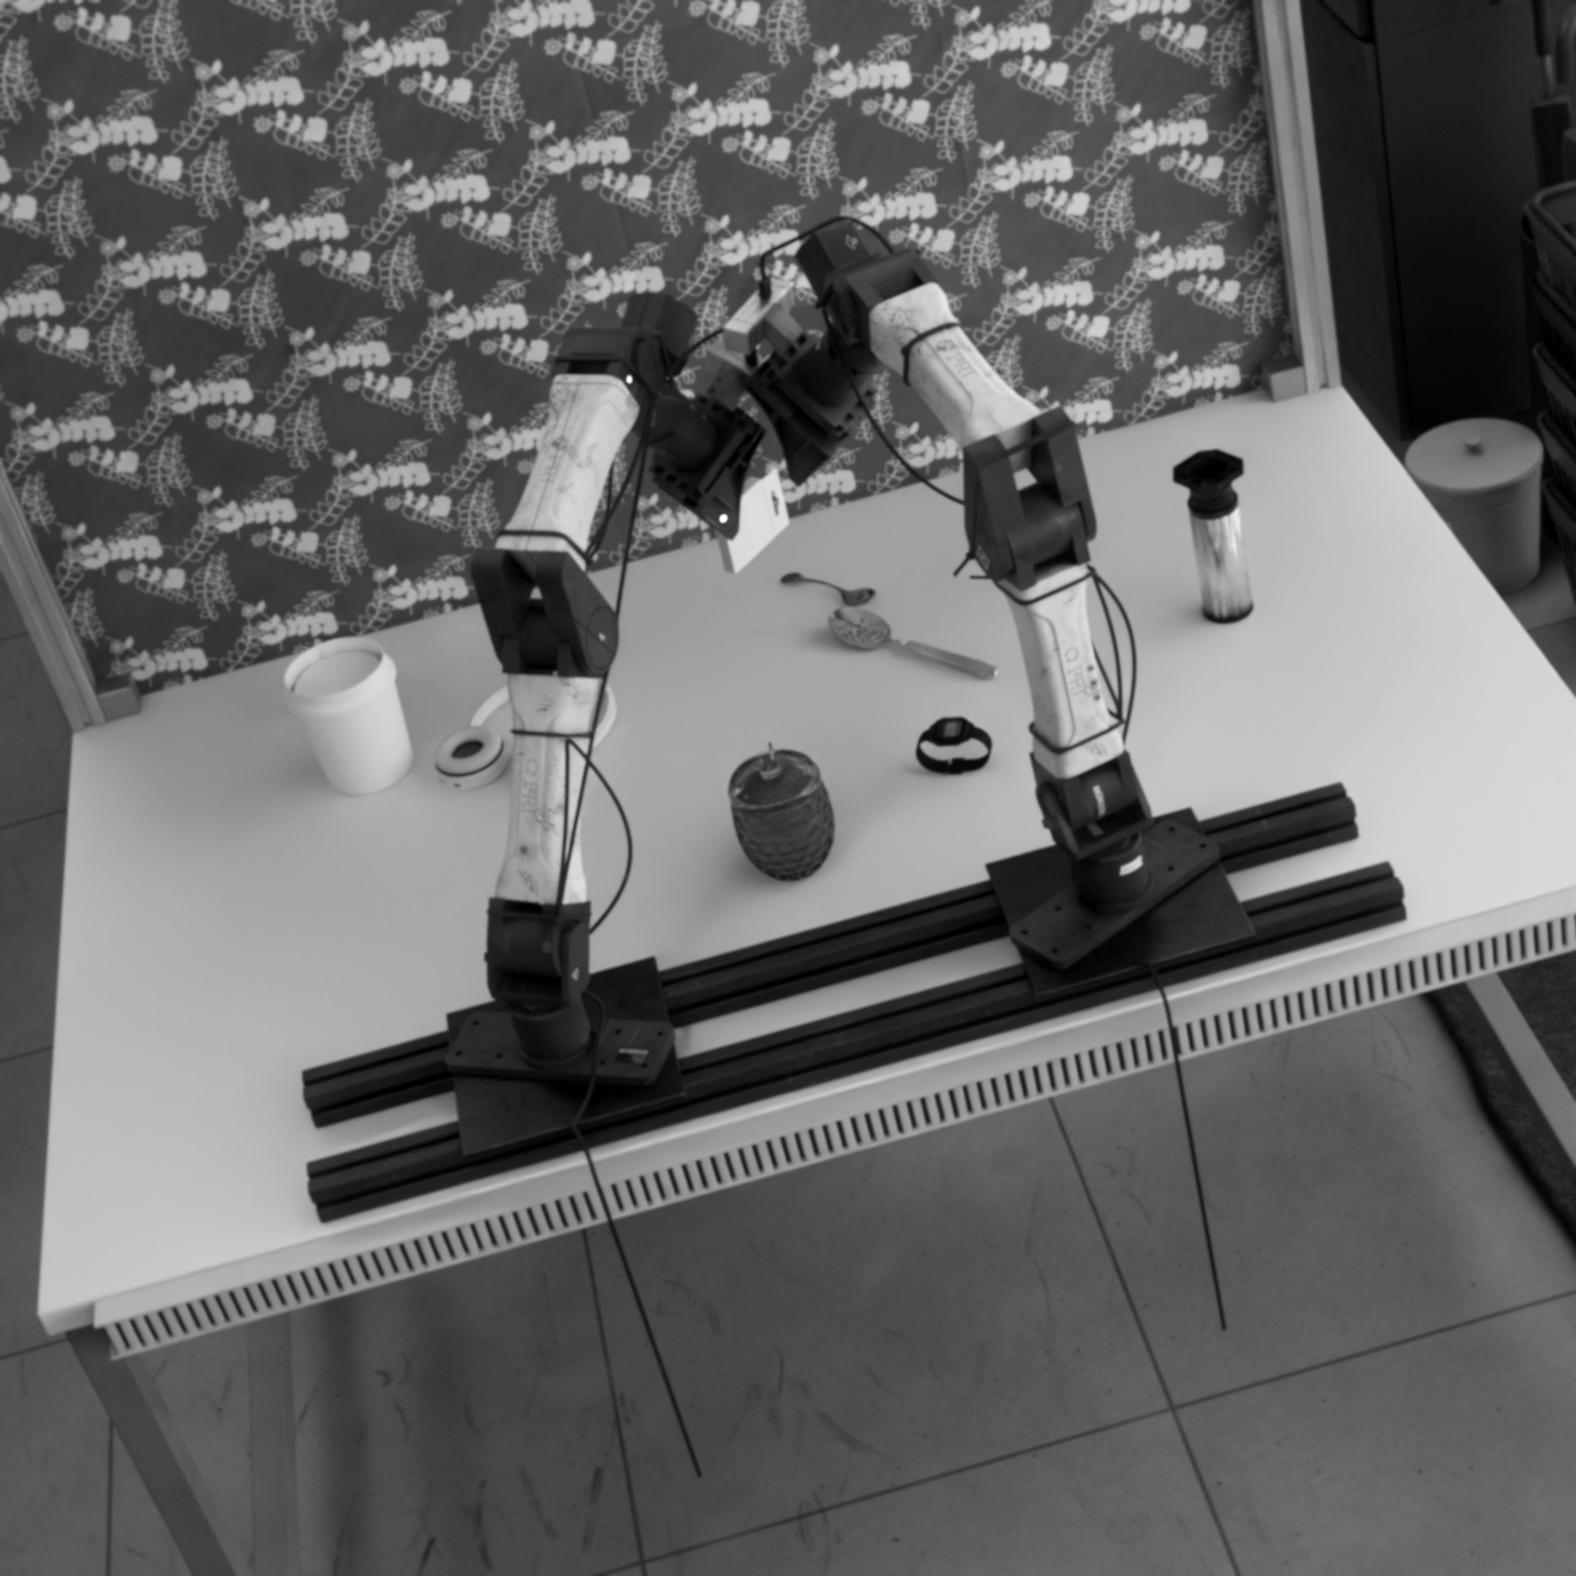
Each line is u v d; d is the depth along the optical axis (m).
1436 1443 3.015
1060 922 2.502
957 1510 3.072
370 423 3.100
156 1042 2.720
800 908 2.684
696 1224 3.503
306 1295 2.453
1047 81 3.020
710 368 2.644
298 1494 3.282
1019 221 3.105
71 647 3.143
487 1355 3.398
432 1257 2.455
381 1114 2.569
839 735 2.896
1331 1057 3.511
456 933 2.761
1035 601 2.335
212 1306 2.441
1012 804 2.746
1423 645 2.816
